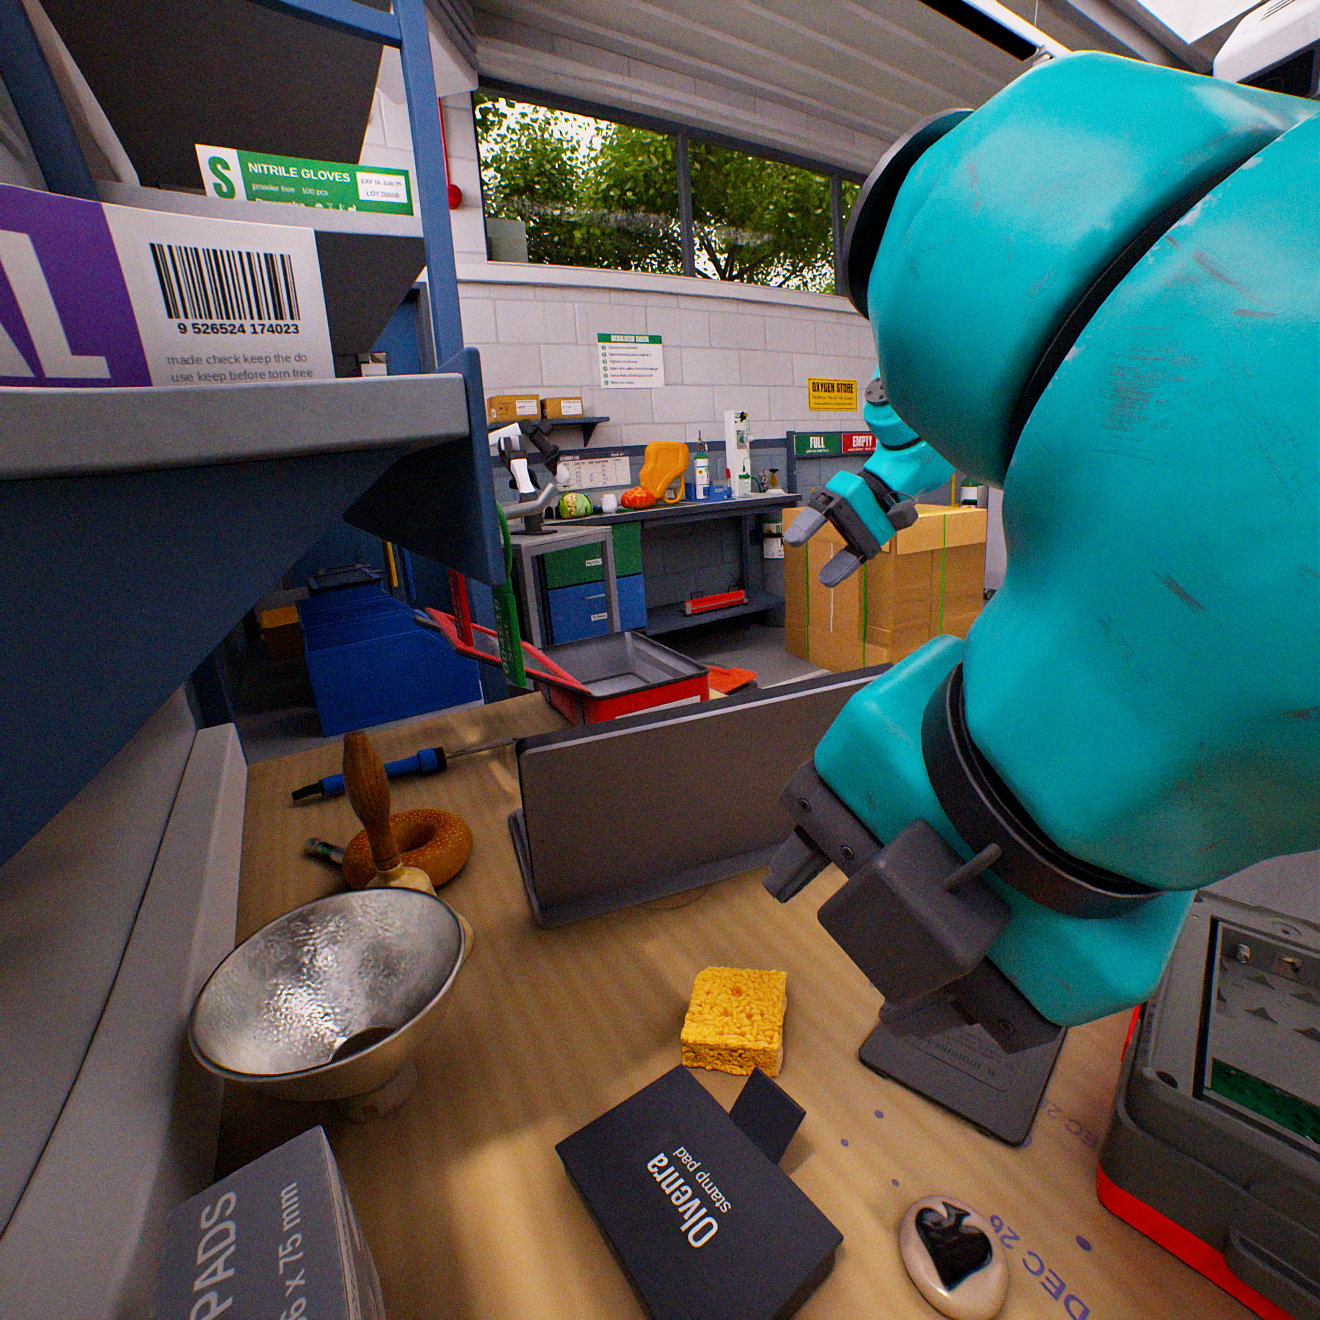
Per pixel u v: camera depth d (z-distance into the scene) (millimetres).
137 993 300
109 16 813
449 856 476
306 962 326
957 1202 239
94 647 170
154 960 322
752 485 4286
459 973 394
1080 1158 256
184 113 997
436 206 760
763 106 3705
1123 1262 222
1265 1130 204
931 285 112
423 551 309
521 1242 242
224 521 182
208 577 183
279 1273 166
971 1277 214
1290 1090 214
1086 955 129
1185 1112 209
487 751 720
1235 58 621
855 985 367
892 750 153
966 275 106
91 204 185
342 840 551
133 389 151
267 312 217
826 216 8606
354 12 674
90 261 187
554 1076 319
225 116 1010
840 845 179
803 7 2904
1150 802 99
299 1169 191
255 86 942
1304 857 1668
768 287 4009
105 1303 186
